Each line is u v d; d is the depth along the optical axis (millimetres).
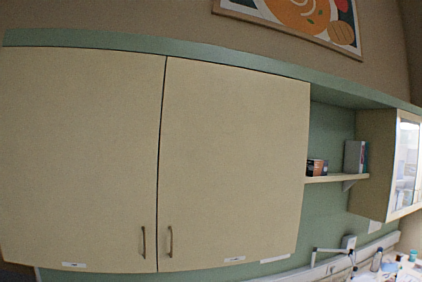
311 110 1355
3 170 534
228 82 797
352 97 1115
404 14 1827
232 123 806
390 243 1732
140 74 693
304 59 1341
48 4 828
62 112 610
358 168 1344
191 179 759
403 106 1242
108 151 665
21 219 554
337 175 1250
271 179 868
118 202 676
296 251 1354
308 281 1338
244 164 826
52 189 599
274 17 1227
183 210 751
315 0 1346
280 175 882
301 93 910
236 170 815
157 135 718
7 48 523
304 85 916
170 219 736
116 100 670
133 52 682
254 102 834
